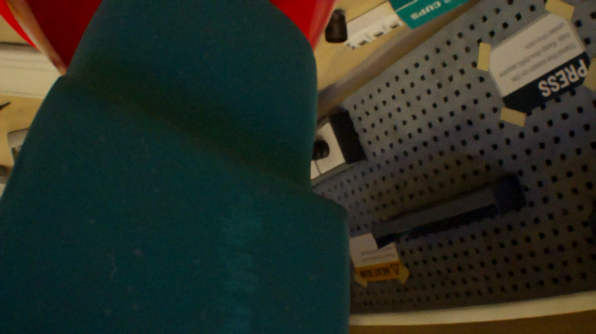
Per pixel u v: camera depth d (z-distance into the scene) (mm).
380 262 846
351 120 819
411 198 774
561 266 520
